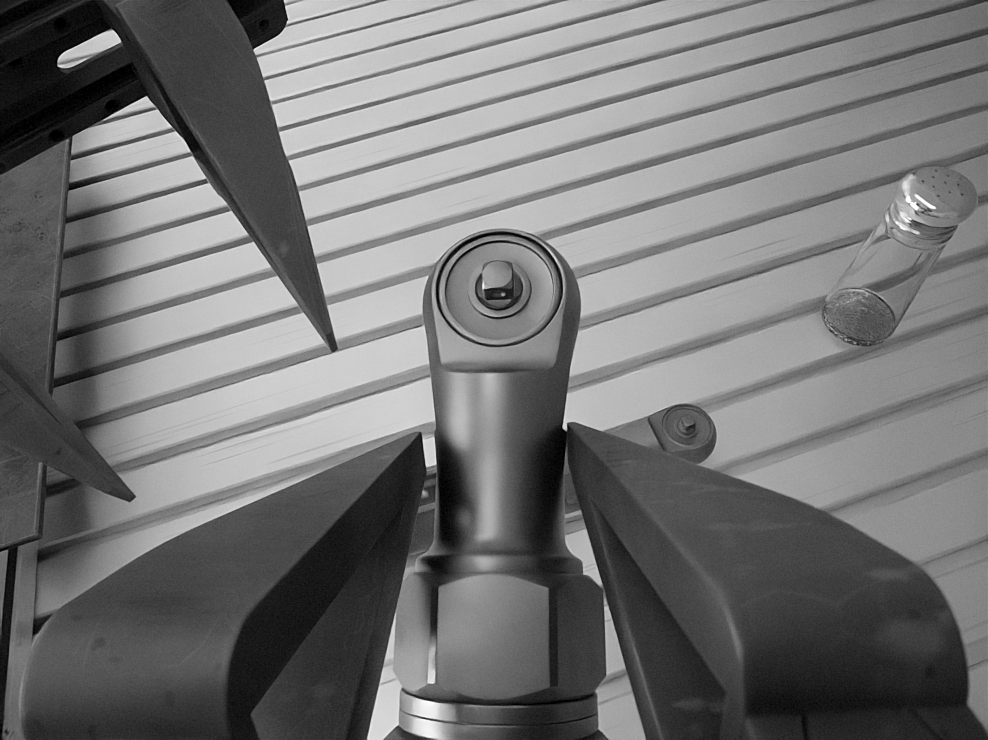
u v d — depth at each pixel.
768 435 0.377
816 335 0.410
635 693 0.096
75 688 0.057
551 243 0.470
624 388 0.402
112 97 0.160
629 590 0.101
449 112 0.566
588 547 0.352
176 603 0.063
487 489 0.119
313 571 0.076
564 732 0.104
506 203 0.501
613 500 0.096
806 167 0.489
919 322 0.408
